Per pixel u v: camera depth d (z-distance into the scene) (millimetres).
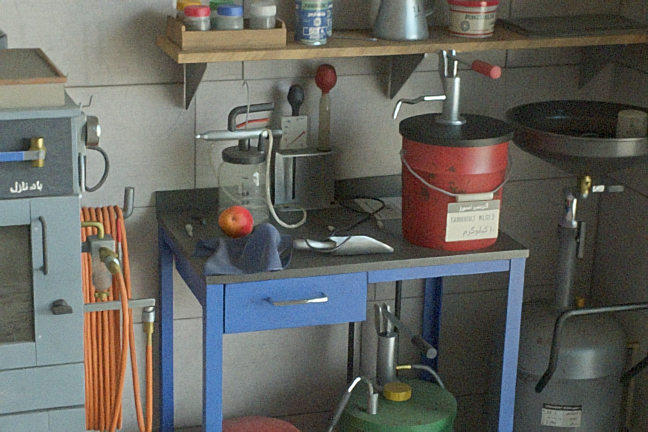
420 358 3679
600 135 3367
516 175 3590
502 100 3511
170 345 3436
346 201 3430
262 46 3074
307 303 2960
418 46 3150
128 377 3446
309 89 3349
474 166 3025
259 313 2975
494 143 3017
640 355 3564
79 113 2630
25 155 2596
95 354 3022
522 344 3360
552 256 3700
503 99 3511
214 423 3025
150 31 3189
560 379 3340
